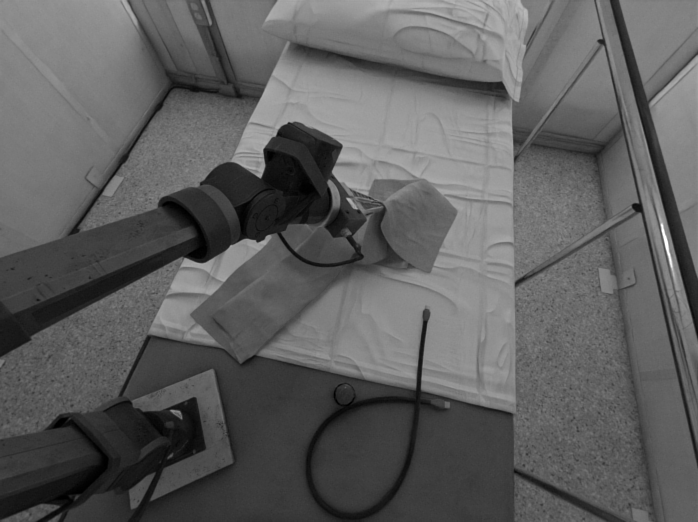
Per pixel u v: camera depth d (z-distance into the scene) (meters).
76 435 0.298
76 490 0.288
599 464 1.119
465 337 0.558
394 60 0.812
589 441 1.149
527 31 1.293
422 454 0.483
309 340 0.548
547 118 0.751
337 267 0.587
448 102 0.812
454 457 0.483
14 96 1.142
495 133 0.767
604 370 1.256
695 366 0.315
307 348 0.543
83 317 1.286
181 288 0.578
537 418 1.176
